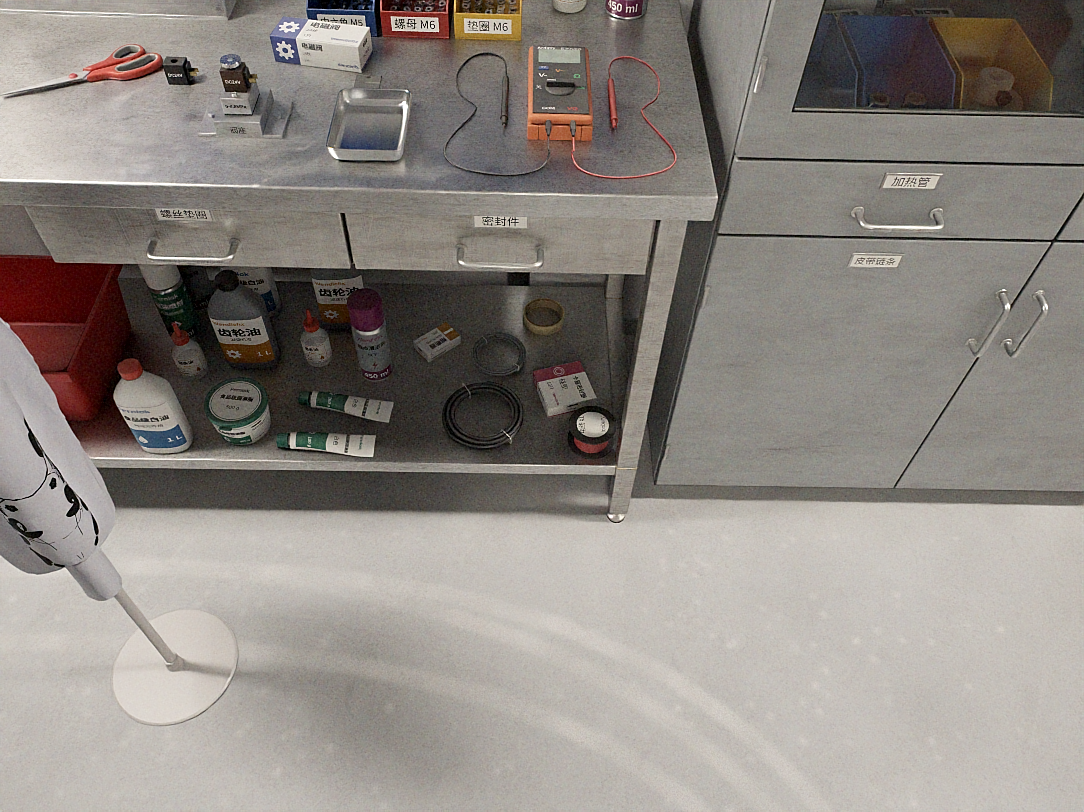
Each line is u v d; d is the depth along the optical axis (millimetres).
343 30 1237
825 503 1821
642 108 1204
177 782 1450
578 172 1116
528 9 1367
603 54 1292
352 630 1621
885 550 1756
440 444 1643
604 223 1164
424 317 1846
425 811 1432
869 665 1607
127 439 1631
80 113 1164
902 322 1388
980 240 1256
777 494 1832
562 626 1637
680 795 1458
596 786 1463
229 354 1707
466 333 1821
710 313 1371
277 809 1428
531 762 1484
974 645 1637
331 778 1460
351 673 1571
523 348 1782
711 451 1670
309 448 1610
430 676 1571
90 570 1026
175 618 1621
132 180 1082
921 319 1382
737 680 1582
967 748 1519
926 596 1696
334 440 1620
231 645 1591
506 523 1771
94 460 1606
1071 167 1155
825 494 1835
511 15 1277
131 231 1176
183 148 1124
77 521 970
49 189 1084
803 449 1665
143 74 1220
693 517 1792
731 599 1681
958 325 1393
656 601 1674
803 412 1573
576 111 1134
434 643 1610
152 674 1555
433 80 1237
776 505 1815
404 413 1686
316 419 1672
